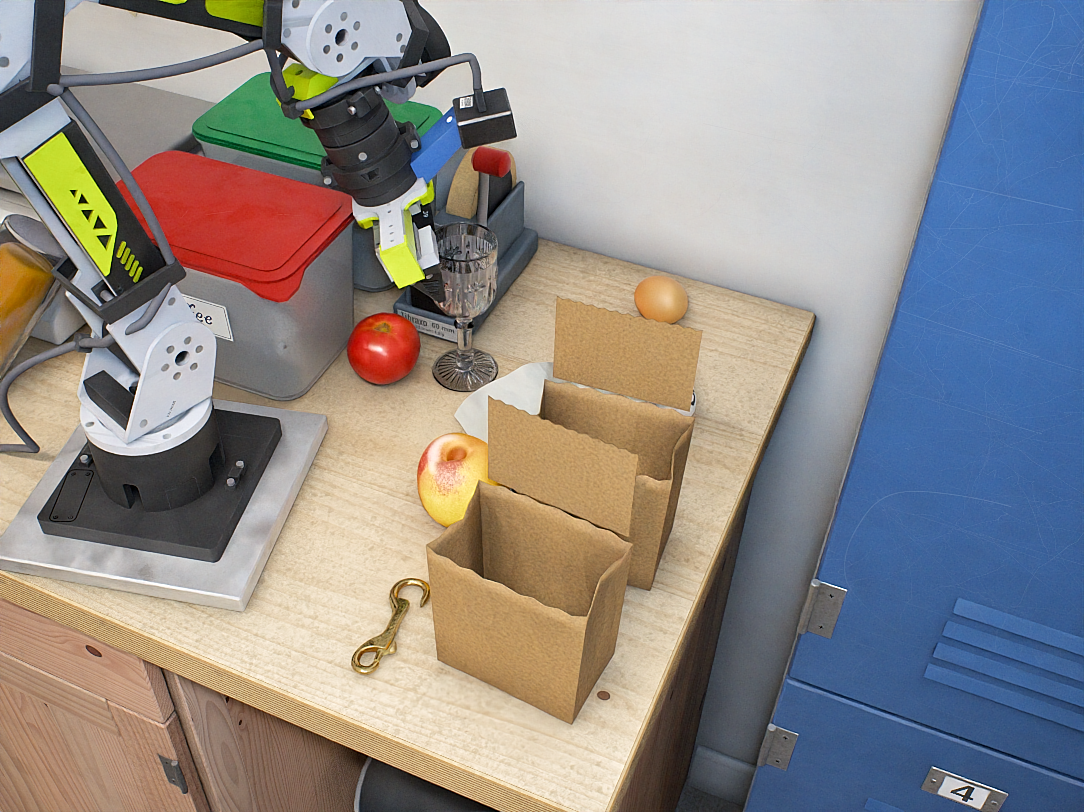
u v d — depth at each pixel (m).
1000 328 0.549
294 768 1.233
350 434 0.969
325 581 0.853
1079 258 0.511
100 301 0.795
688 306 1.114
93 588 0.840
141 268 0.740
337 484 0.926
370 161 0.849
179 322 0.789
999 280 0.533
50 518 0.846
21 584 0.844
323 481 0.928
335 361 1.037
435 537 0.888
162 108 1.148
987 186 0.507
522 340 1.068
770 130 1.019
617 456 0.690
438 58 0.854
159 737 0.987
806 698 0.784
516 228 1.124
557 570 0.785
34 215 1.050
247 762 1.118
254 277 0.893
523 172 1.156
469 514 0.756
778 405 1.016
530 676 0.754
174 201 0.966
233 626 0.820
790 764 0.839
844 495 0.655
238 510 0.865
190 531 0.842
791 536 1.324
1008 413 0.577
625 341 0.796
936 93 0.939
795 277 1.104
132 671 0.922
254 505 0.883
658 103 1.047
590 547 0.752
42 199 0.726
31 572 0.842
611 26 1.018
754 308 1.116
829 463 1.233
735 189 1.071
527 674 0.754
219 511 0.857
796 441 1.232
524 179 1.161
